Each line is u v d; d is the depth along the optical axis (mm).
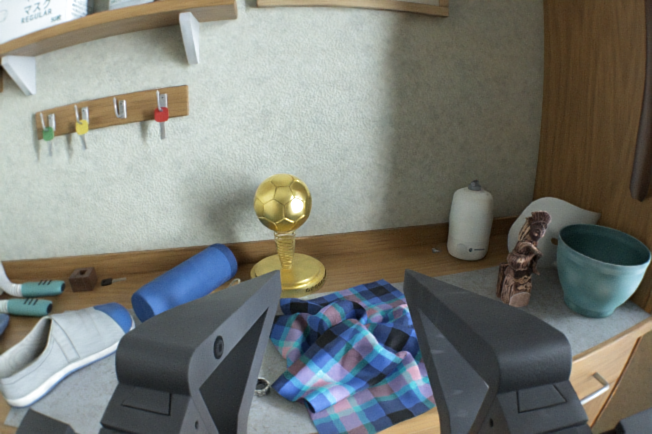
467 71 635
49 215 519
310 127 603
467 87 646
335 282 590
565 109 624
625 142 491
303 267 586
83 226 547
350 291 561
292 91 574
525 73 665
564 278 476
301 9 529
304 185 537
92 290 522
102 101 481
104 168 529
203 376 73
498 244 724
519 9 613
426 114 645
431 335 118
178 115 528
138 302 428
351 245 682
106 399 313
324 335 402
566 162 644
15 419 238
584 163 596
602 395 503
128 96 493
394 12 566
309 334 437
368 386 366
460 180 709
